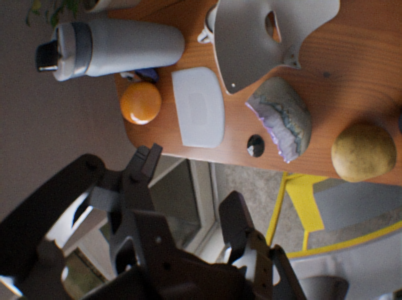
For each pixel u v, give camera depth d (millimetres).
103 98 382
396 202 512
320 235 1092
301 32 173
